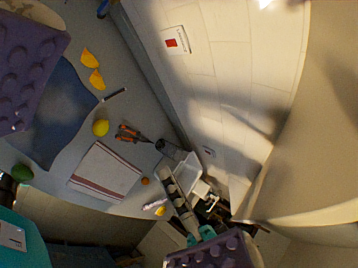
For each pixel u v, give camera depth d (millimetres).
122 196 639
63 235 1108
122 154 567
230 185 868
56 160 334
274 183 161
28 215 699
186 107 554
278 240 1703
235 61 251
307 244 1022
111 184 561
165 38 294
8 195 226
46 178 311
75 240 1282
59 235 1054
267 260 1555
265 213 128
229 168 792
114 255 1819
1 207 140
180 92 491
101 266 1169
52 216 968
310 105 95
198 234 158
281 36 139
